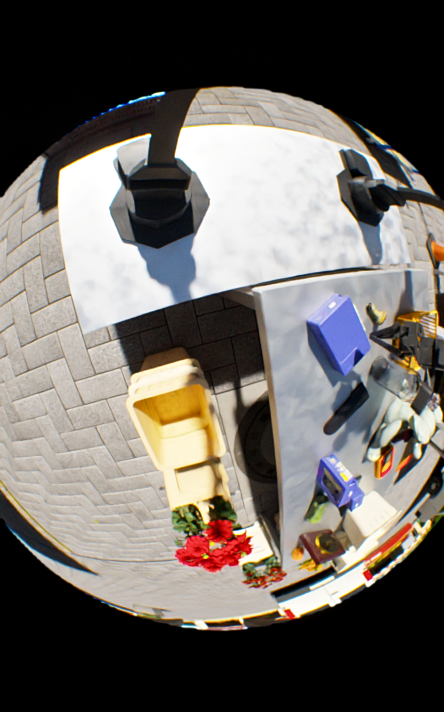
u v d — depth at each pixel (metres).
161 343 0.927
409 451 1.495
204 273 0.516
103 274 0.466
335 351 0.433
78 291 0.462
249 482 1.282
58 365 0.850
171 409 0.862
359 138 0.703
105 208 0.414
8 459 0.899
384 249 0.592
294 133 0.412
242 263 0.526
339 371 0.468
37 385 0.848
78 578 1.809
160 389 0.588
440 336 0.882
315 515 0.639
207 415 0.744
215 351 0.986
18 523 1.098
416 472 2.290
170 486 0.884
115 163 0.365
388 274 0.459
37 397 0.862
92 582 1.828
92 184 0.379
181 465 0.678
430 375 0.278
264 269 0.541
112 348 0.889
